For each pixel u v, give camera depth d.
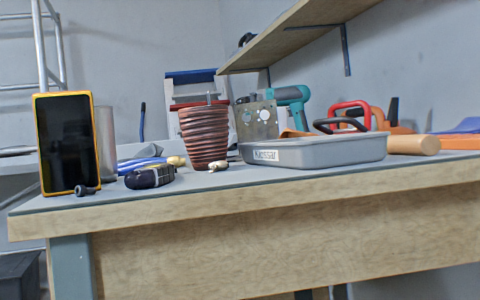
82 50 2.513
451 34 0.835
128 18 2.555
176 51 2.589
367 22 1.107
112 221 0.355
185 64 2.594
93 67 2.519
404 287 1.071
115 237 0.453
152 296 0.456
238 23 2.260
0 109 2.441
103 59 2.528
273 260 0.475
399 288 1.093
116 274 0.452
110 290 0.451
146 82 2.559
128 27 2.554
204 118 0.542
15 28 2.465
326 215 0.485
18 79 2.459
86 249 0.380
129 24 2.555
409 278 1.047
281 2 1.655
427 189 0.503
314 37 1.363
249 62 1.702
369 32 1.103
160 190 0.380
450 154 0.425
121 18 2.550
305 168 0.415
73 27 2.510
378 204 0.494
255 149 0.536
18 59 2.463
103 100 2.521
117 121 2.529
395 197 0.497
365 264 0.490
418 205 0.501
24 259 2.117
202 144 0.547
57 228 0.348
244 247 0.471
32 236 0.346
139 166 0.561
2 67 2.449
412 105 0.969
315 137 0.573
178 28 2.595
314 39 1.394
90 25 2.524
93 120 0.438
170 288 0.459
